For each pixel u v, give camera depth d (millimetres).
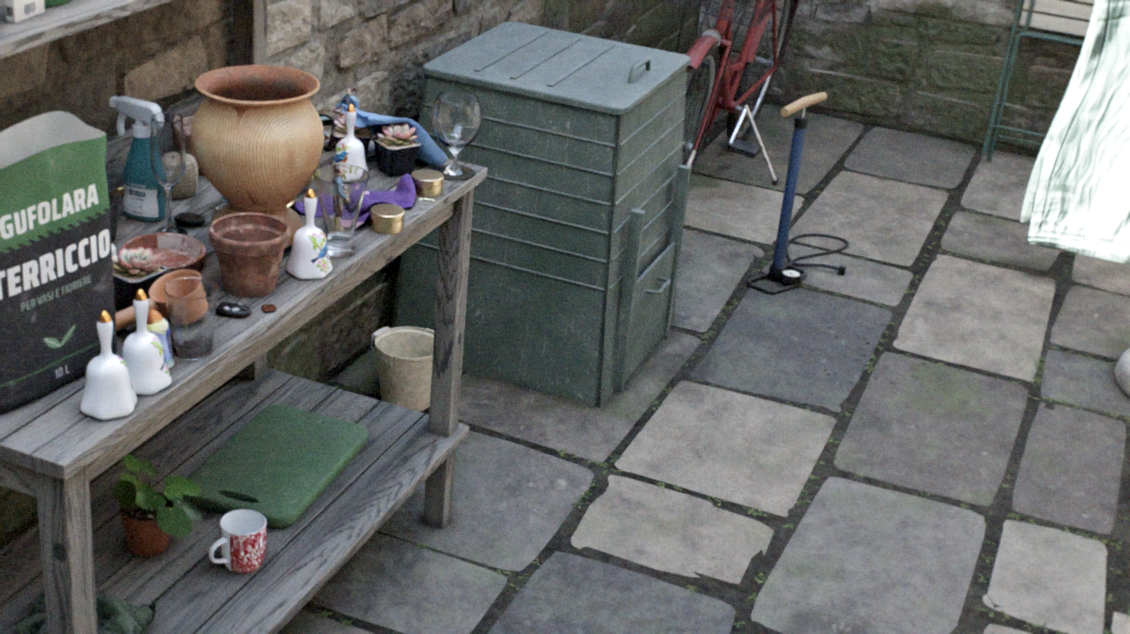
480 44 4042
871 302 4712
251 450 3138
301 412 3294
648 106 3869
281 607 2727
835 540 3502
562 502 3548
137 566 2799
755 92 6476
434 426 3307
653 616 3186
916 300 4753
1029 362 4425
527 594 3218
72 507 2049
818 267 4921
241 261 2418
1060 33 5897
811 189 5567
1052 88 5984
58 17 2355
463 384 4018
